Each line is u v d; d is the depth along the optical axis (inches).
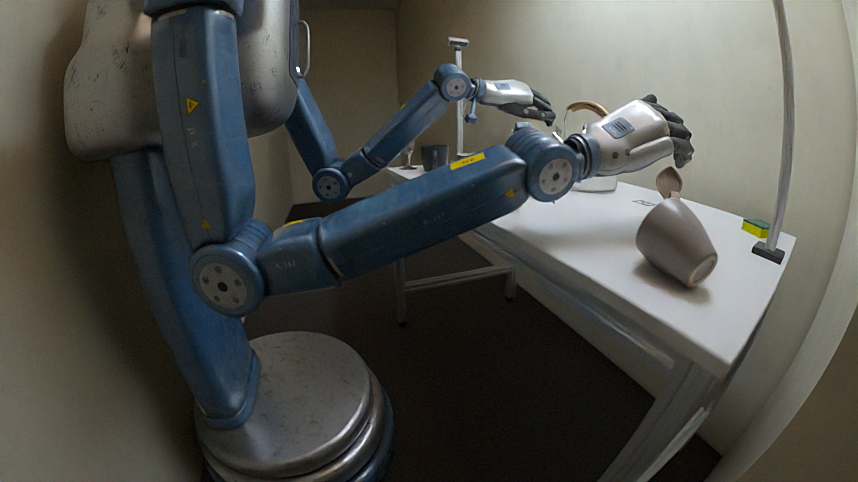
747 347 15.84
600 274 10.99
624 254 12.66
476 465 27.61
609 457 24.88
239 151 12.54
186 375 18.41
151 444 16.74
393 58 146.83
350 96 147.31
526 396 37.10
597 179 25.80
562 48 42.85
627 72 32.02
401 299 53.37
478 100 28.00
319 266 13.52
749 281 8.41
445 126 99.07
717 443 19.04
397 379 42.10
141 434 16.00
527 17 49.00
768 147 15.63
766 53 12.56
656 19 24.59
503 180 12.89
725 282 8.83
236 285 12.92
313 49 133.80
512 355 45.78
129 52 9.63
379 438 26.08
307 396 26.07
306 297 65.31
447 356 46.76
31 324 7.87
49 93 9.44
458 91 26.29
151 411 18.91
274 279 13.63
